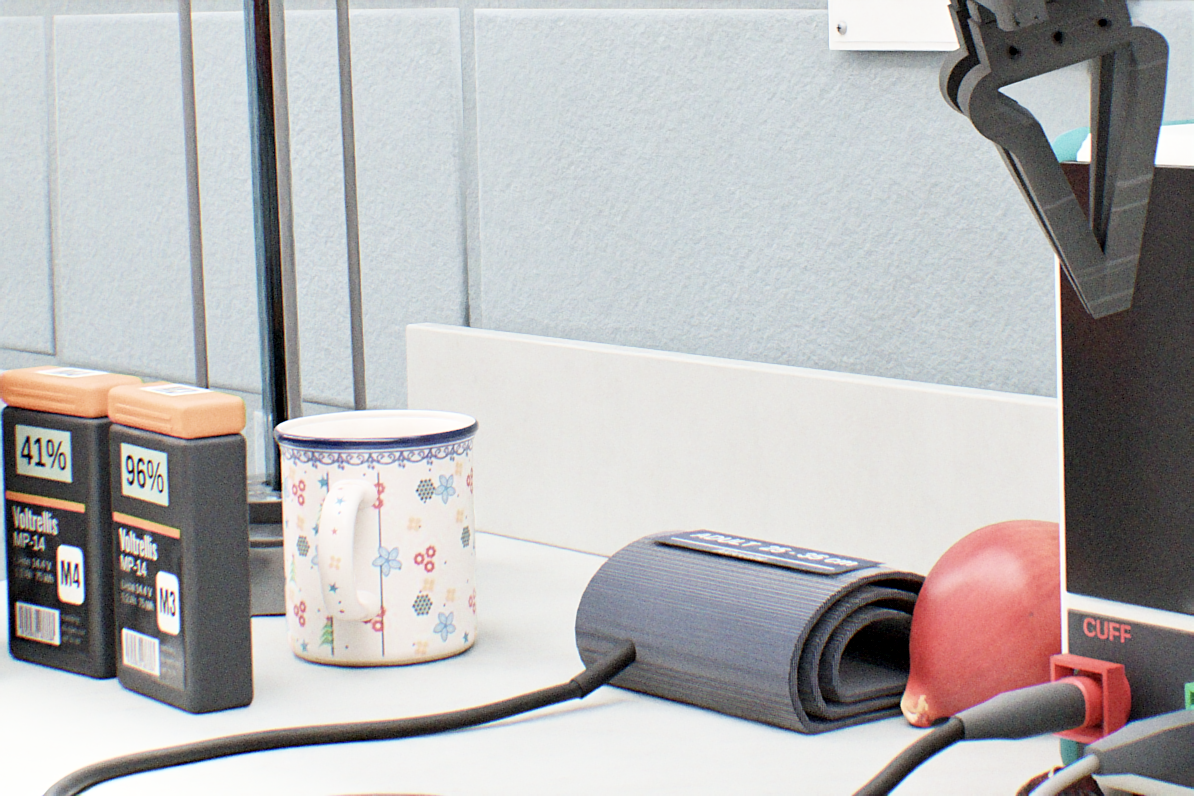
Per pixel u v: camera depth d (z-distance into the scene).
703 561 1.279
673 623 1.257
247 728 1.243
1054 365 1.382
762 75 1.520
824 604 1.211
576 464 1.598
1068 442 1.101
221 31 1.892
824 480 1.456
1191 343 1.056
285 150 1.490
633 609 1.277
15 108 2.093
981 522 1.379
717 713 1.248
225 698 1.272
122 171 1.988
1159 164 1.064
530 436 1.626
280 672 1.342
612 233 1.614
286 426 1.385
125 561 1.308
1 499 2.132
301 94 1.828
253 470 1.891
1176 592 1.066
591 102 1.622
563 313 1.648
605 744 1.203
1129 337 1.077
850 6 1.461
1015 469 1.362
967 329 1.422
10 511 1.374
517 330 1.679
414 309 1.751
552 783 1.148
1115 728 1.076
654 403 1.548
